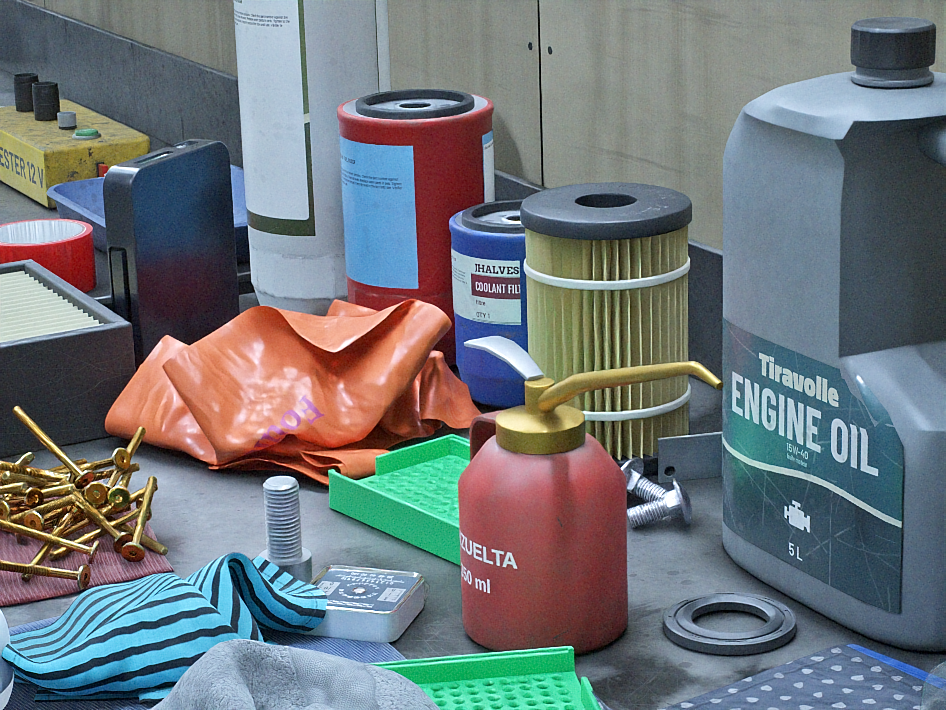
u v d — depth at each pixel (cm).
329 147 177.2
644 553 136.0
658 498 141.9
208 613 118.7
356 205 167.9
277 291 181.6
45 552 136.1
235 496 147.1
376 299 168.9
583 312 145.2
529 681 116.7
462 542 123.6
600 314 145.9
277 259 180.7
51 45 281.0
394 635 124.7
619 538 122.7
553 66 183.6
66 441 157.3
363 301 170.0
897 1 145.3
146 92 255.2
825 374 122.0
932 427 118.1
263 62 176.2
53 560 137.2
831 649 121.6
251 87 177.8
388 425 155.5
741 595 128.0
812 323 122.3
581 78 180.2
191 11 248.3
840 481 122.5
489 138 168.2
